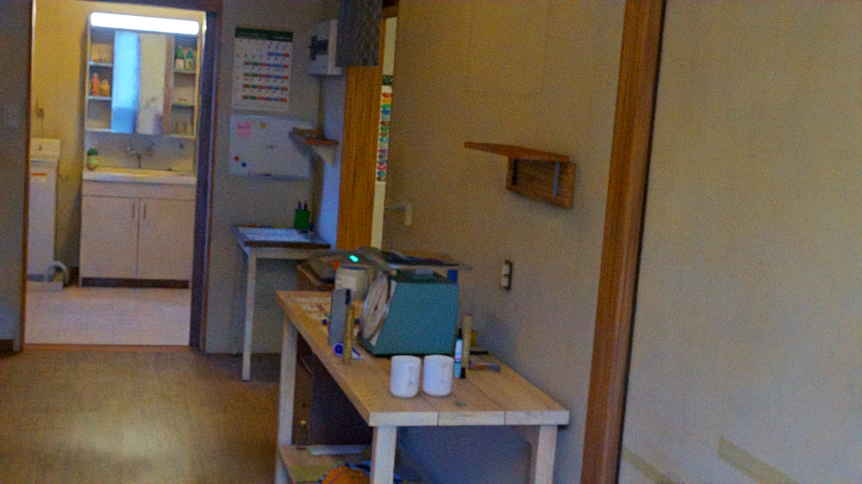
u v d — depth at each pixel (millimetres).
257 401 5416
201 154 6274
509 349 3251
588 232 2756
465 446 3601
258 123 6191
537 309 3056
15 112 5843
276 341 6400
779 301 2039
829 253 1904
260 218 6275
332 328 3296
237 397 5459
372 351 3192
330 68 5644
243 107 6160
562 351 2883
